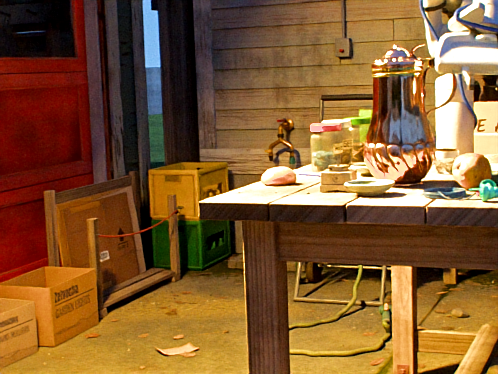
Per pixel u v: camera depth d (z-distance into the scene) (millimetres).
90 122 4948
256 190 1944
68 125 4789
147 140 5255
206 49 5389
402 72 1868
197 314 4114
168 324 3968
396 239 1792
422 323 3824
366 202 1710
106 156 4959
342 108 5152
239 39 5325
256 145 5366
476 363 2637
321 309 4115
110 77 4889
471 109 2275
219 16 5356
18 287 3702
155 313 4159
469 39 1866
